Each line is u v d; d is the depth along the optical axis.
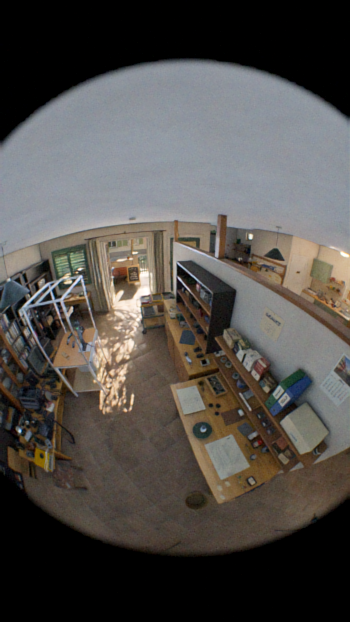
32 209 0.281
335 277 3.451
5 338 1.340
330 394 0.537
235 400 1.537
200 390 1.676
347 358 0.469
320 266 3.740
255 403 1.124
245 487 0.609
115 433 1.638
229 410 1.426
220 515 0.557
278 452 0.676
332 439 0.404
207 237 4.672
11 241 0.637
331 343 0.578
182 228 4.303
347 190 0.129
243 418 1.322
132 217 1.808
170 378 2.678
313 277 4.101
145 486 0.978
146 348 3.340
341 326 0.555
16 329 1.801
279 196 0.400
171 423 1.912
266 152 0.147
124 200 0.636
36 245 2.794
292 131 0.065
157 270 4.532
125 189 0.436
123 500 0.692
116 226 3.674
